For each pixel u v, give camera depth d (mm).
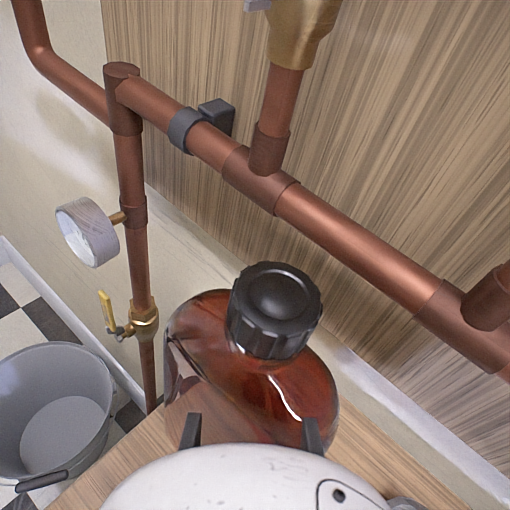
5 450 858
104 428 837
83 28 346
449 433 293
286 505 71
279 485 75
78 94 290
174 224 418
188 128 224
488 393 227
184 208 352
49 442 951
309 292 129
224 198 303
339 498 75
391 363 270
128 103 250
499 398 223
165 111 233
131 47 286
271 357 129
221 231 330
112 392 819
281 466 80
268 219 280
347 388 355
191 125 224
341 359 338
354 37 175
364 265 185
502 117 153
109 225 307
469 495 315
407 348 252
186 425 111
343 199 226
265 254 304
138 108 245
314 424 114
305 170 234
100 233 301
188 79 262
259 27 205
